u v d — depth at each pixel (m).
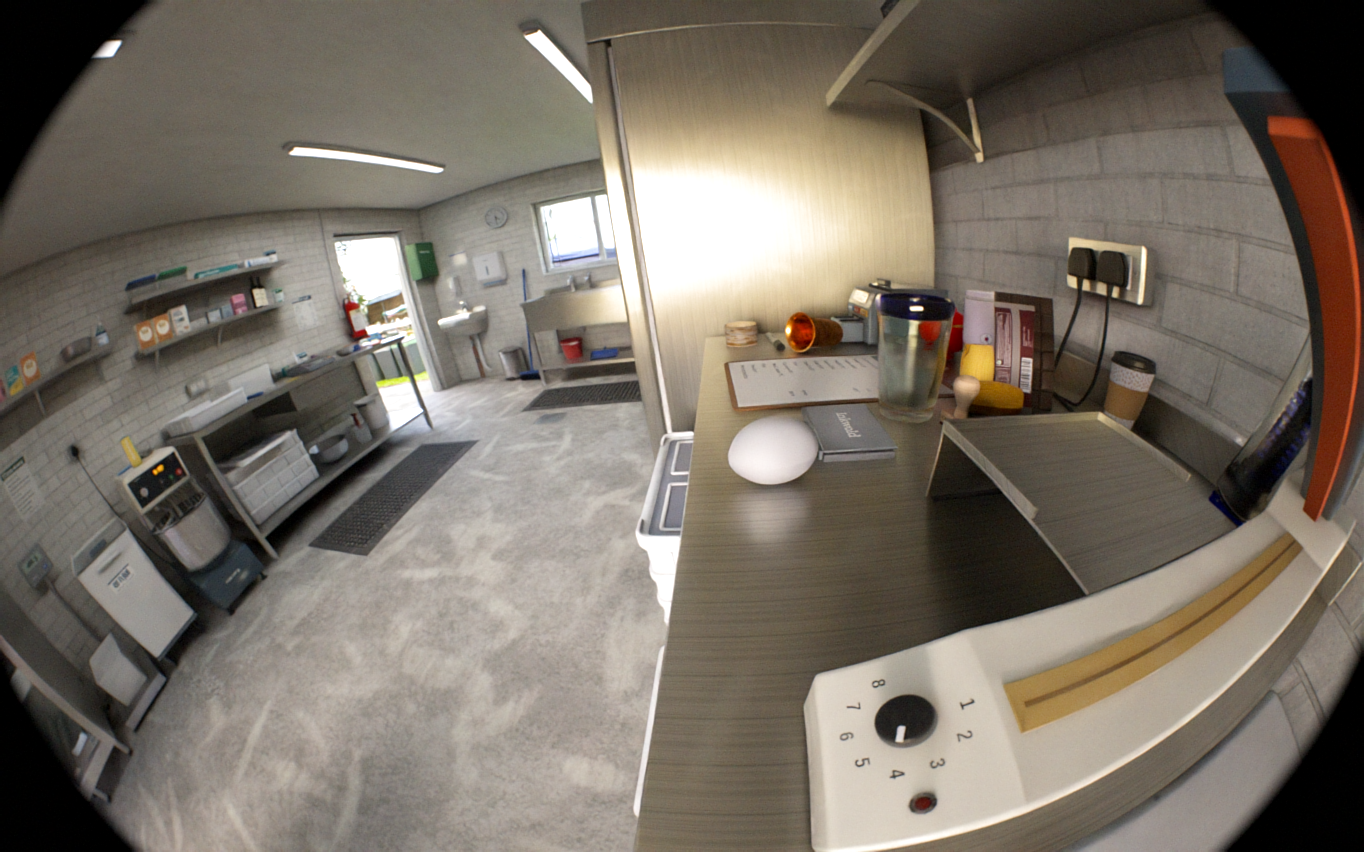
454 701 0.865
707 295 0.885
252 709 0.621
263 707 0.650
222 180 0.877
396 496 2.002
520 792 0.610
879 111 0.602
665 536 0.630
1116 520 0.134
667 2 0.480
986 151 0.486
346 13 0.340
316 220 2.101
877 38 0.296
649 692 0.915
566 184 3.209
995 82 0.339
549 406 3.097
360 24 0.430
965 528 0.249
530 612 1.218
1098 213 0.302
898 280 0.816
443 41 0.739
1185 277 0.195
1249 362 0.128
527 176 3.165
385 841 0.369
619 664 1.011
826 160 0.690
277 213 1.701
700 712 0.159
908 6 0.193
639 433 2.466
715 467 0.378
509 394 3.582
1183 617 0.067
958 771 0.067
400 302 15.366
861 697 0.111
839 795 0.079
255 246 1.604
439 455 2.466
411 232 3.315
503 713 0.843
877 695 0.109
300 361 2.097
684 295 0.889
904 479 0.319
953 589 0.202
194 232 1.061
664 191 0.764
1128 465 0.170
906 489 0.306
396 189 2.438
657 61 0.585
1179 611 0.070
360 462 2.532
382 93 0.955
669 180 0.750
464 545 1.580
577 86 1.409
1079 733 0.056
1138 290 0.262
